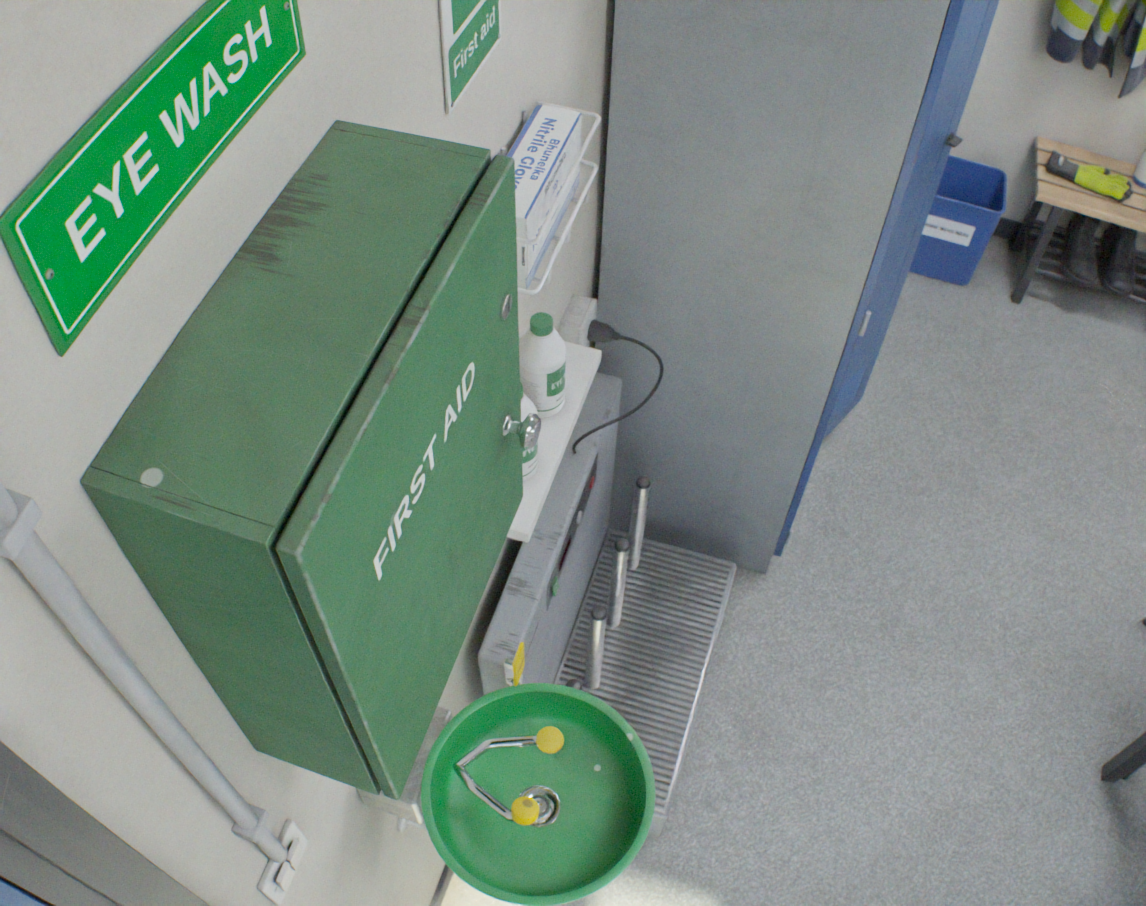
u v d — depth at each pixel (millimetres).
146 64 537
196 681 809
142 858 750
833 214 1701
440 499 819
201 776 815
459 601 971
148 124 556
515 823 1348
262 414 621
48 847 614
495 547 1064
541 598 1776
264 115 686
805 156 1628
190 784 838
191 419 617
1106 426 2947
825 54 1471
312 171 753
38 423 539
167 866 824
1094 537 2717
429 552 827
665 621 2336
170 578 663
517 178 1196
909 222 2225
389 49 849
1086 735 2379
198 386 632
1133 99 2852
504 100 1190
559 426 1496
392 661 802
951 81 1900
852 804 2287
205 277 674
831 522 2734
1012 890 2159
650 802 1297
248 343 653
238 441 608
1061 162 2923
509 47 1152
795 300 1881
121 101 526
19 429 523
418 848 1816
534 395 1463
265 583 613
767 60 1511
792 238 1770
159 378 636
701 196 1761
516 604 1753
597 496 2140
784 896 2163
